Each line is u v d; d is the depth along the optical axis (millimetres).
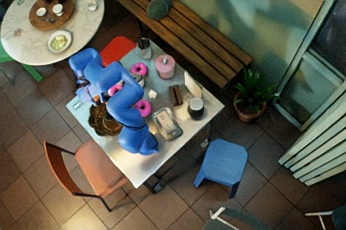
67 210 2431
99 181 2055
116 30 3024
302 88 2204
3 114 2767
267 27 1920
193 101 1761
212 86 2755
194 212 2385
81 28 2140
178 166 2519
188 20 2695
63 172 1820
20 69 2932
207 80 2778
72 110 1917
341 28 2923
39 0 2209
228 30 2312
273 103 2608
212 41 2394
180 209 2398
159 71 1871
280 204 2368
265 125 2604
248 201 2392
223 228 1910
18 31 2172
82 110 1913
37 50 2097
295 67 2019
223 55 2345
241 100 2301
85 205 2440
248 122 2621
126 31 3013
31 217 2420
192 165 2517
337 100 1841
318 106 2194
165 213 2393
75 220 2400
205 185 2455
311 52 1855
